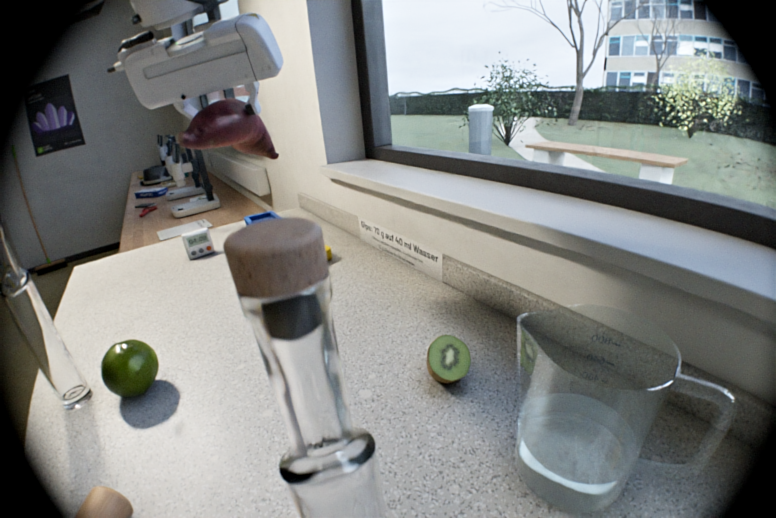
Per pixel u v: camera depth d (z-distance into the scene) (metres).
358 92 0.929
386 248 0.788
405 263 0.740
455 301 0.595
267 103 1.192
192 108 0.471
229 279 0.728
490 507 0.292
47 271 3.085
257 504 0.305
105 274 0.801
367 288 0.655
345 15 0.835
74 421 0.392
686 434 0.329
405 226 0.734
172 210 1.648
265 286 0.096
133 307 0.647
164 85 0.420
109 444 0.364
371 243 0.840
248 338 0.539
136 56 0.388
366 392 0.425
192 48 0.381
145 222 1.625
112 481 0.321
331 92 0.889
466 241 0.597
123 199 3.428
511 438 0.353
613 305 0.416
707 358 0.338
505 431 0.362
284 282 0.097
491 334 0.509
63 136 2.914
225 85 0.429
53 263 3.100
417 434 0.367
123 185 3.385
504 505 0.292
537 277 0.500
